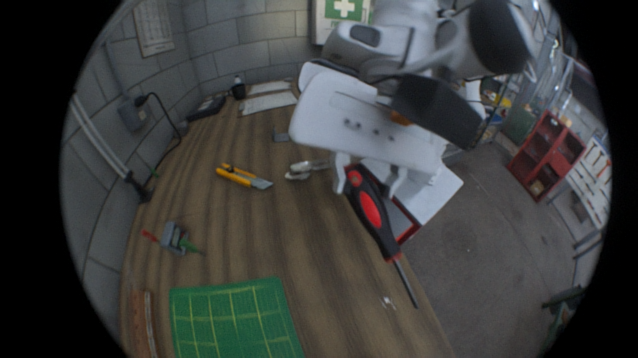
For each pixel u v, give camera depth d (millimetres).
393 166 204
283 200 365
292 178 388
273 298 220
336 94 138
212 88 917
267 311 203
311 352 163
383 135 162
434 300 845
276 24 776
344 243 304
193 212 316
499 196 1518
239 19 654
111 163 182
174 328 129
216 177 399
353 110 148
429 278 966
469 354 481
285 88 909
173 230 228
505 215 1315
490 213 1347
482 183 1665
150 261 204
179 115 618
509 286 771
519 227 1181
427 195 591
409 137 174
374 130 156
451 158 1644
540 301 519
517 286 742
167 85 483
